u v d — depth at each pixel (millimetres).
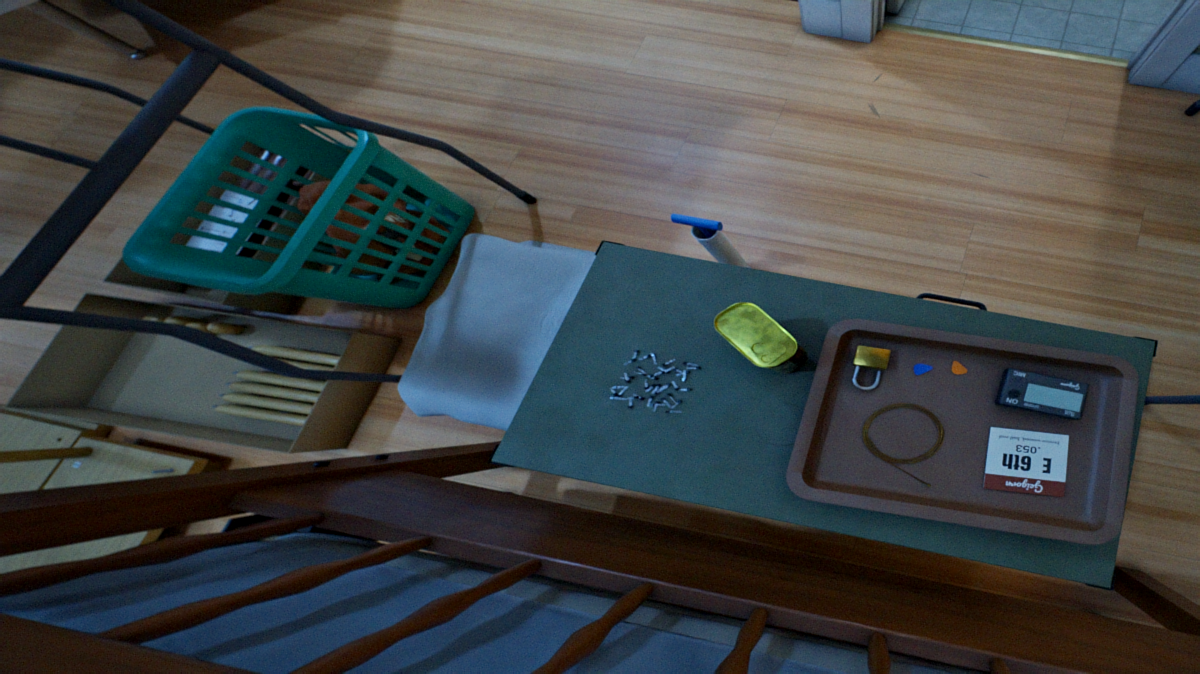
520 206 838
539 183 850
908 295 798
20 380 759
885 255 816
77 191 389
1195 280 805
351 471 485
